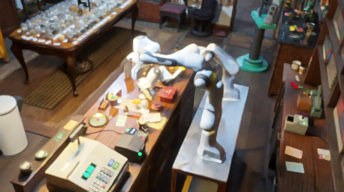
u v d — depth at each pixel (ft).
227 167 7.537
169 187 10.723
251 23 23.239
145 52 6.591
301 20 16.110
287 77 12.404
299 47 13.749
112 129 8.421
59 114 13.425
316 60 10.535
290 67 13.083
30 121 12.948
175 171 7.494
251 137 13.053
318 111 9.419
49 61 16.924
